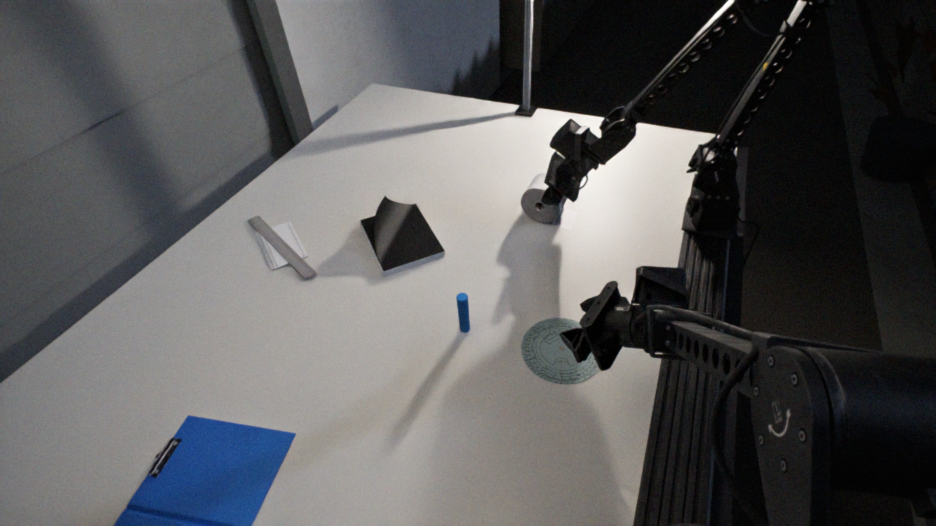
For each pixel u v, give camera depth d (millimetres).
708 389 896
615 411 904
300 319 1092
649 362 976
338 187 1448
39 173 1300
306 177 1492
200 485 836
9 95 1199
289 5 1698
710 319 368
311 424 910
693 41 931
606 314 773
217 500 816
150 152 1555
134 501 821
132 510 815
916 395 238
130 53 1423
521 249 1225
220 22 1657
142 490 834
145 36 1450
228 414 933
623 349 1000
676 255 1187
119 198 1502
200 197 1769
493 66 3491
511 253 1216
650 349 620
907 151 2499
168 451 879
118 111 1431
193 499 819
